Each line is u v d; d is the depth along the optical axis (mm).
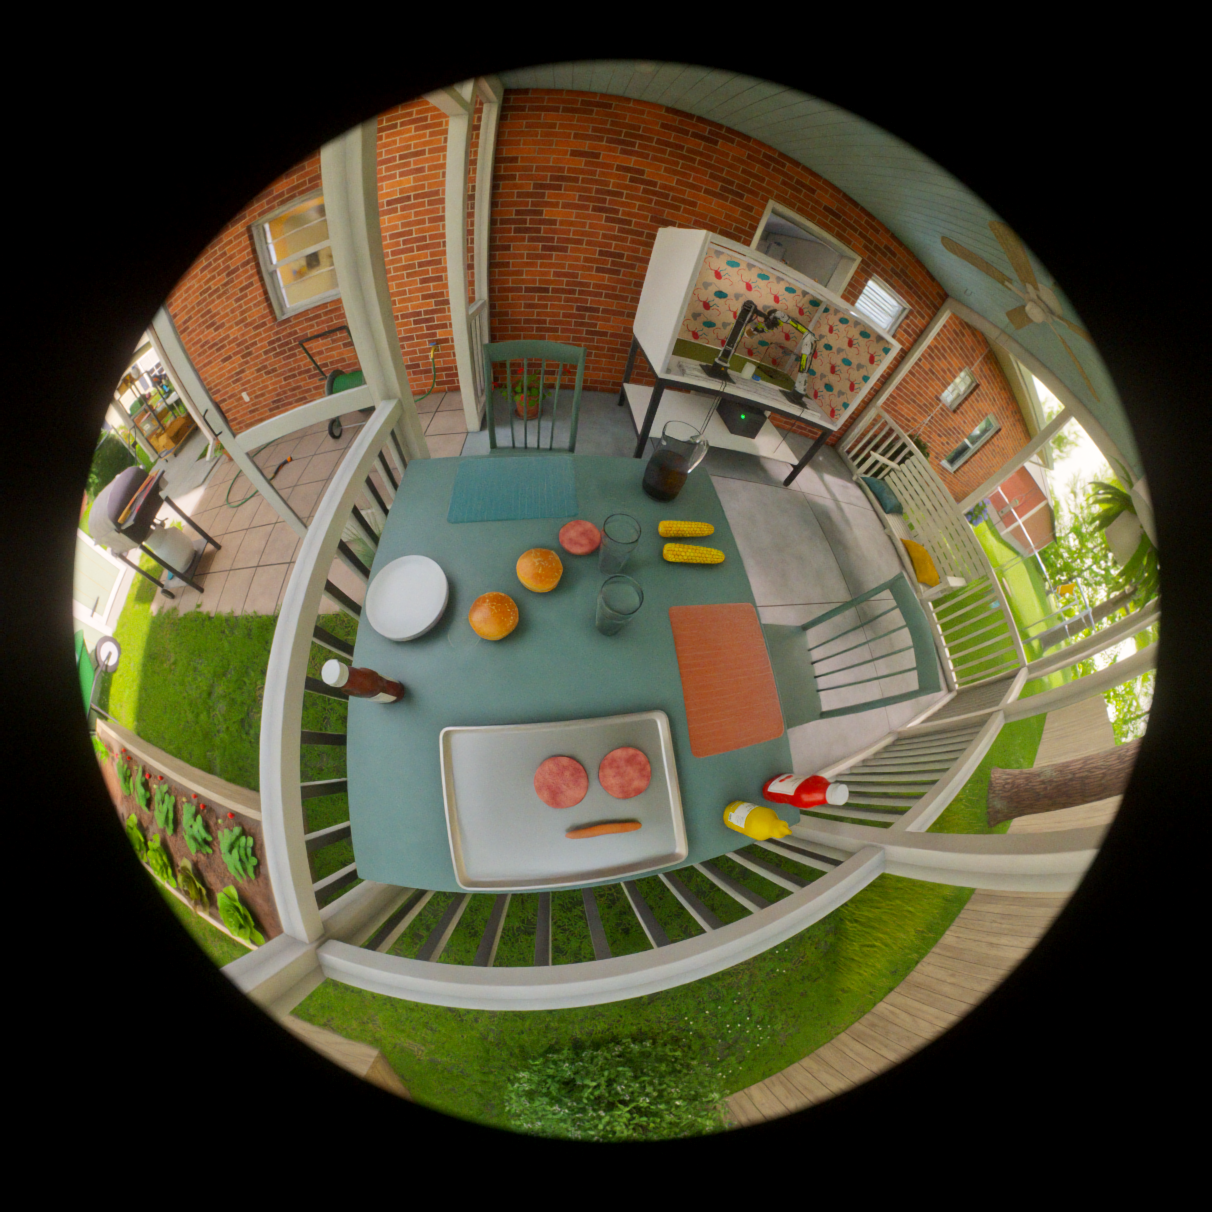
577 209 947
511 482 794
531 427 2027
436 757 483
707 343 1872
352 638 1172
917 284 970
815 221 838
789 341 1779
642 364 2202
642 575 744
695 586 761
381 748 460
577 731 562
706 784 557
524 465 831
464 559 671
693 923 896
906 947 695
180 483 1088
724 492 2092
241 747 729
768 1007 598
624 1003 631
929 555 1646
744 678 675
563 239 1148
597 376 2278
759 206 847
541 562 645
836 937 833
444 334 1628
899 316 1402
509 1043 401
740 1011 604
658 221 1055
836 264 1199
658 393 1510
